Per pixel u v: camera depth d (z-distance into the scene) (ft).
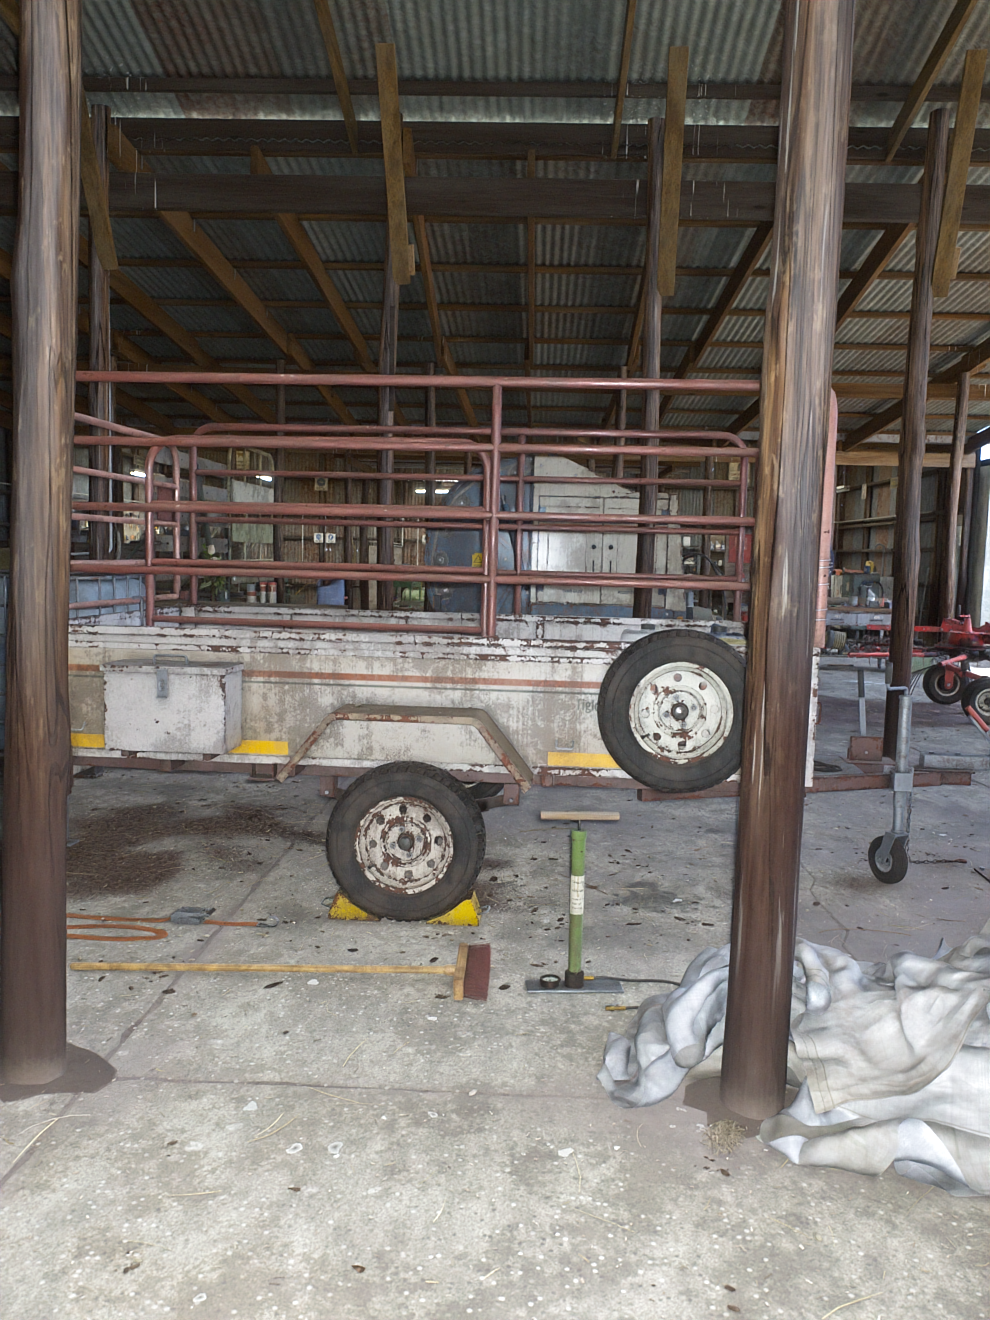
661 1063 8.645
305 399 49.164
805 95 7.799
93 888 13.550
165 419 52.865
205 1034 9.580
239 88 22.471
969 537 53.701
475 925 12.531
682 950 11.940
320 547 77.302
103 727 13.191
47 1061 8.628
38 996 8.566
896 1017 8.153
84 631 13.040
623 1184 7.451
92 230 22.719
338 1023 9.872
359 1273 6.463
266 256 30.988
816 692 12.471
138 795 18.675
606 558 27.358
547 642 12.628
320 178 23.306
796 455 8.004
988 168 24.065
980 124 23.206
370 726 12.936
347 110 22.329
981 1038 8.006
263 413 49.240
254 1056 9.189
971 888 14.519
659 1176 7.558
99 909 12.790
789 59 7.897
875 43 20.931
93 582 20.126
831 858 15.817
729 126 23.370
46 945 8.577
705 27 20.638
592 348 39.480
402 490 76.685
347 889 12.538
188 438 12.736
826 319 7.979
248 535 46.930
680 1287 6.412
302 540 77.079
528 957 11.614
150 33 21.315
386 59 20.891
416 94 22.448
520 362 41.804
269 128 23.712
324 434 76.549
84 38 21.548
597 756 12.763
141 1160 7.591
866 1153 7.560
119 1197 7.154
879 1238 6.927
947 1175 7.646
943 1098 7.930
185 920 12.355
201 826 16.685
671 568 27.327
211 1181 7.361
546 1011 10.249
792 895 8.255
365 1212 7.060
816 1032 8.193
